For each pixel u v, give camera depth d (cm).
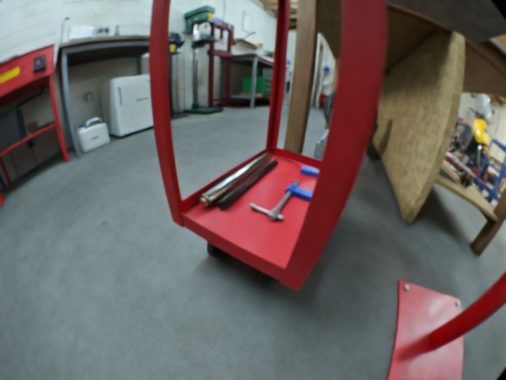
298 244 17.5
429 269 32.8
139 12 98.8
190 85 215.9
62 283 24.8
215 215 33.3
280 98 49.3
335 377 17.0
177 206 27.6
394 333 21.2
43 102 68.5
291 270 20.0
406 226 50.5
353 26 6.3
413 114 57.9
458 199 73.0
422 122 47.8
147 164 80.8
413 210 48.5
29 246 28.1
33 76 35.0
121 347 19.0
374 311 27.1
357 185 74.4
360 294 31.5
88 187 61.1
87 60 85.3
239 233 29.8
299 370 19.4
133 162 82.8
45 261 27.2
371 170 92.1
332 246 44.4
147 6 100.2
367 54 6.9
